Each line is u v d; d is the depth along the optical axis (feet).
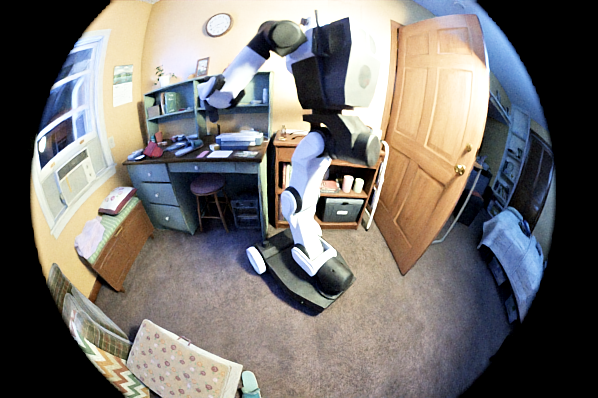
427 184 2.972
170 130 4.416
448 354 1.125
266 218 4.609
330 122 1.685
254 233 4.720
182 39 2.730
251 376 1.559
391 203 4.467
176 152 3.073
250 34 3.022
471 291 2.365
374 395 1.033
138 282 2.575
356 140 1.572
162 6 1.503
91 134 1.833
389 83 3.681
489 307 1.422
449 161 2.278
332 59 1.234
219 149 3.372
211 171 3.212
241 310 2.794
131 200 3.077
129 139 3.534
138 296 2.262
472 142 1.603
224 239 4.404
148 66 2.948
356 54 1.103
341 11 2.540
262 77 3.695
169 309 2.356
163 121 4.097
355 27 0.942
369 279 3.543
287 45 1.084
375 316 2.688
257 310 2.847
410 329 2.202
